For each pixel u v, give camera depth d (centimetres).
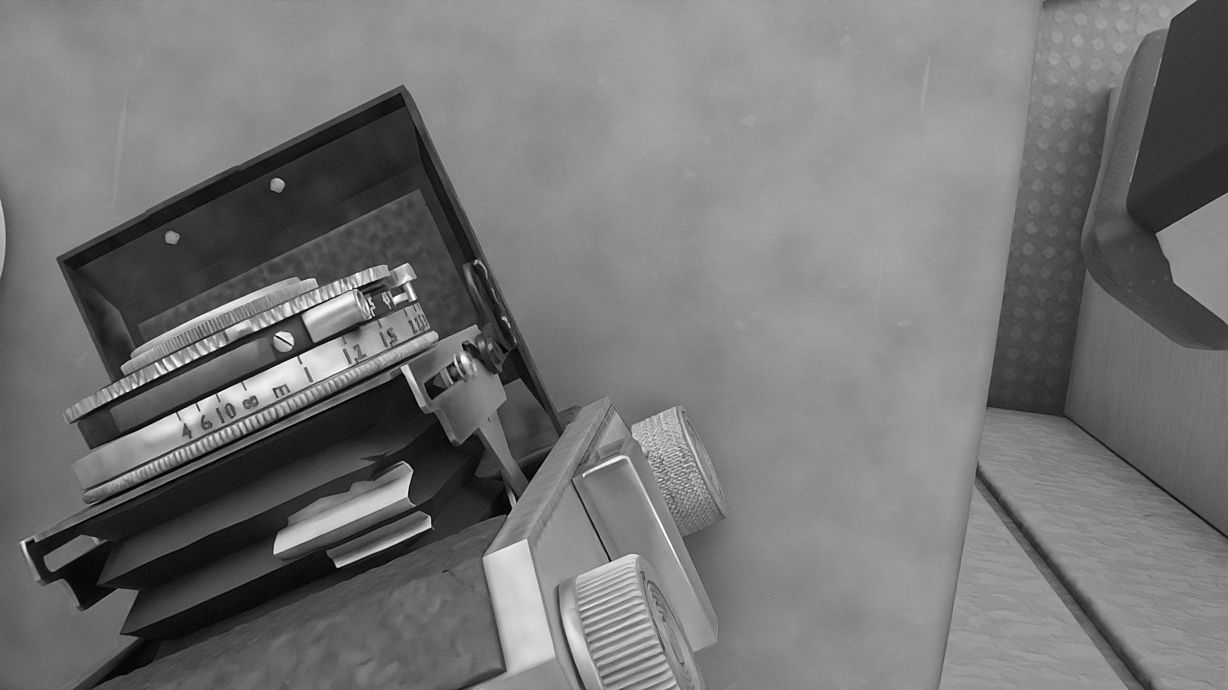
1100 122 118.2
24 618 27.7
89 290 24.2
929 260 25.7
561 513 17.9
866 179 25.7
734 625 26.6
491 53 26.0
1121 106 10.5
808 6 25.5
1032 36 25.3
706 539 26.5
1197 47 9.9
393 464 18.4
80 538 27.4
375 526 18.1
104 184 26.8
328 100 26.3
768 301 26.0
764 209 25.9
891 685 26.5
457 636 14.8
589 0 25.8
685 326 26.2
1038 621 58.4
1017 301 120.1
